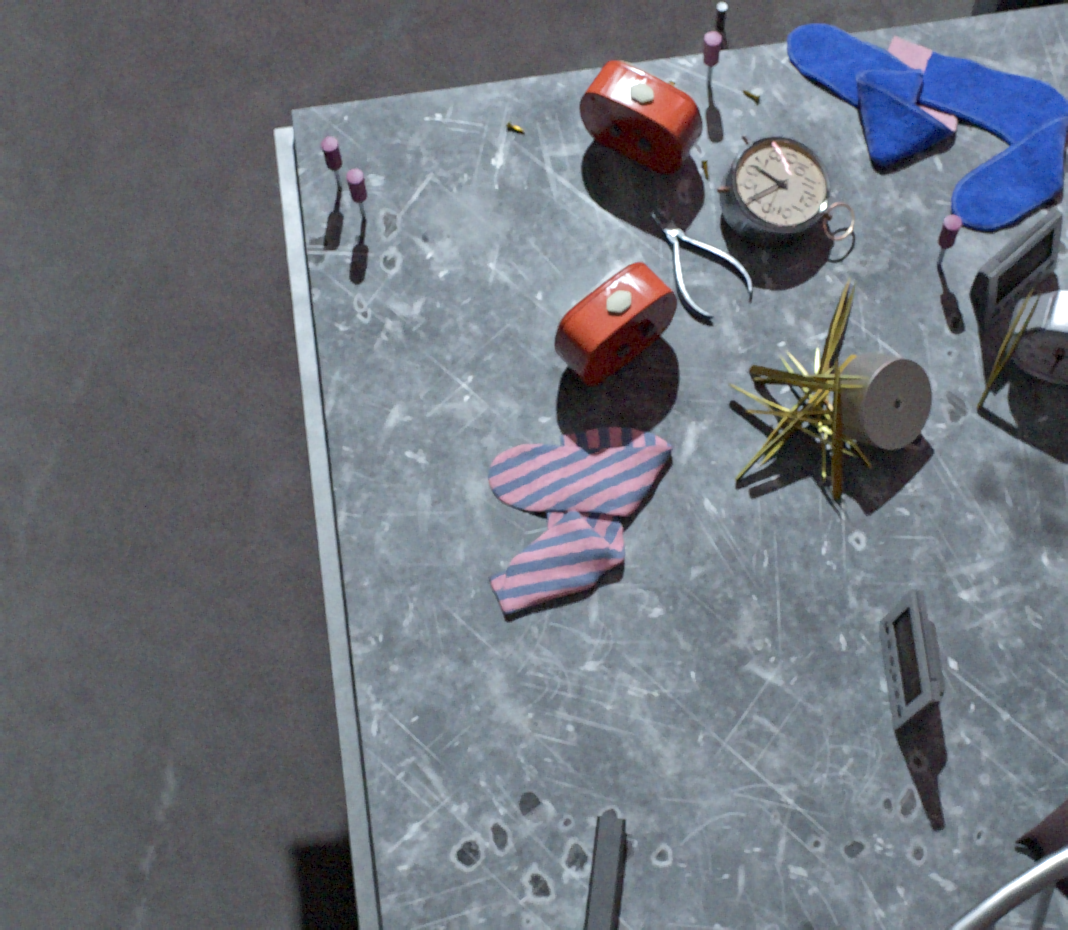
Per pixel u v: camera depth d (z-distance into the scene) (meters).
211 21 2.932
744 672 1.666
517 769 1.639
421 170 1.879
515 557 1.708
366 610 1.700
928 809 1.613
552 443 1.759
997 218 1.829
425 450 1.760
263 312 2.728
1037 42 1.915
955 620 1.679
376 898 1.629
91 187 2.820
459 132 1.895
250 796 2.450
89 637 2.543
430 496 1.742
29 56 2.917
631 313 1.703
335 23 2.923
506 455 1.753
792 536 1.715
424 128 1.899
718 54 1.849
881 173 1.861
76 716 2.500
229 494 2.618
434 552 1.720
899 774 1.626
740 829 1.612
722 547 1.713
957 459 1.739
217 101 2.873
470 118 1.901
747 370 1.782
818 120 1.887
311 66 2.893
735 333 1.797
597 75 1.820
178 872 2.415
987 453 1.740
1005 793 1.617
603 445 1.750
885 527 1.715
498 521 1.730
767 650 1.673
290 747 2.474
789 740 1.641
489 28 2.910
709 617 1.687
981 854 1.597
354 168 1.883
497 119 1.900
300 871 2.410
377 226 1.856
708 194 1.858
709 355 1.789
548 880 1.600
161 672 2.520
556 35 2.901
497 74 2.876
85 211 2.804
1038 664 1.660
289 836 2.428
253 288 2.744
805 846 1.604
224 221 2.790
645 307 1.706
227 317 2.727
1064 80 1.896
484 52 2.893
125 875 2.415
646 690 1.663
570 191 1.864
